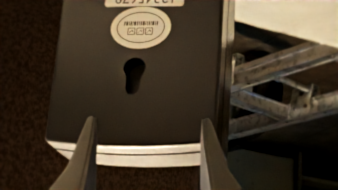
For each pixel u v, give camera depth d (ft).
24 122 2.334
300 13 1.500
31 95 2.366
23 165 2.305
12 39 2.369
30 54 2.388
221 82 1.077
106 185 2.401
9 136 2.305
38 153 2.331
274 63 6.040
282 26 1.559
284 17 1.521
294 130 10.291
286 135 10.516
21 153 2.310
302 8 1.480
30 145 2.325
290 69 5.924
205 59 1.075
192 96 1.062
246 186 10.620
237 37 7.688
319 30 1.564
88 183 0.875
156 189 2.477
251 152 10.793
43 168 2.329
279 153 11.337
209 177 0.857
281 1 1.459
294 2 1.459
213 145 0.897
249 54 7.906
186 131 1.047
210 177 0.857
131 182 2.442
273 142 10.855
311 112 6.802
